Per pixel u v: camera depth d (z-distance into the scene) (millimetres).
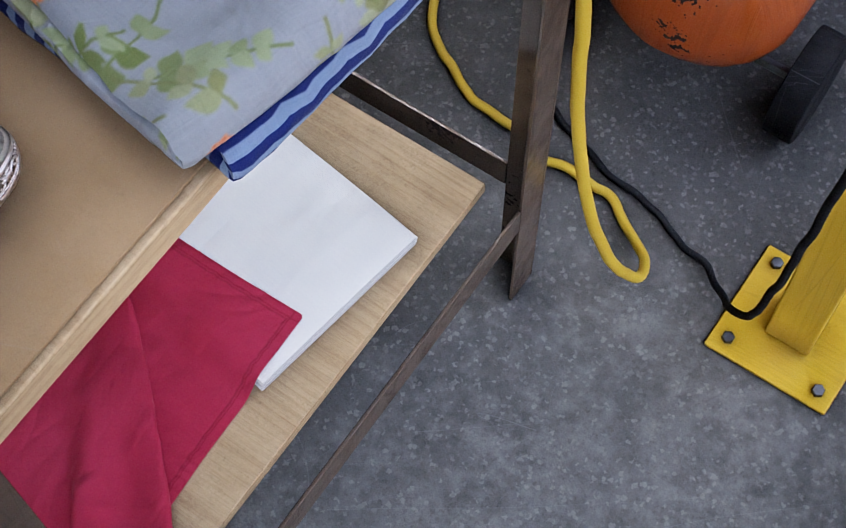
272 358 1308
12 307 678
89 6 716
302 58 700
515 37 1733
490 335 1567
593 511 1482
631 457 1507
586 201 1252
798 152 1663
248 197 1379
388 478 1499
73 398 1303
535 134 1292
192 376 1316
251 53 692
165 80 690
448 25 1741
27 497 1268
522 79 1290
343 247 1354
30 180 707
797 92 1568
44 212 699
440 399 1536
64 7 709
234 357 1308
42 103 726
